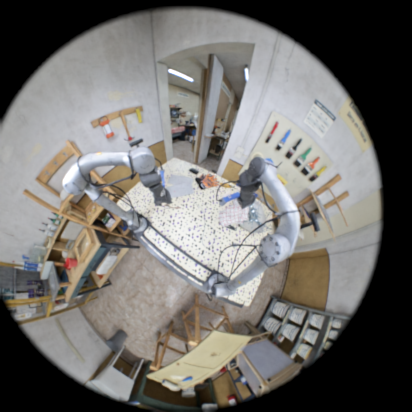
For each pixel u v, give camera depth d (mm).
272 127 232
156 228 535
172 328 525
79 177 100
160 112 617
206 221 561
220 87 600
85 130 222
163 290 894
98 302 543
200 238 505
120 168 737
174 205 623
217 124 1608
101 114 235
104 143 432
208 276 370
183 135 3308
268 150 379
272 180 121
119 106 290
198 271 405
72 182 90
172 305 768
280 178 428
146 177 227
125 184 918
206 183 682
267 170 132
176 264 411
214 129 1582
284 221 95
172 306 758
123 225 1077
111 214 842
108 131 352
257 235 492
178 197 660
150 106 485
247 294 290
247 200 302
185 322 456
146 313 650
